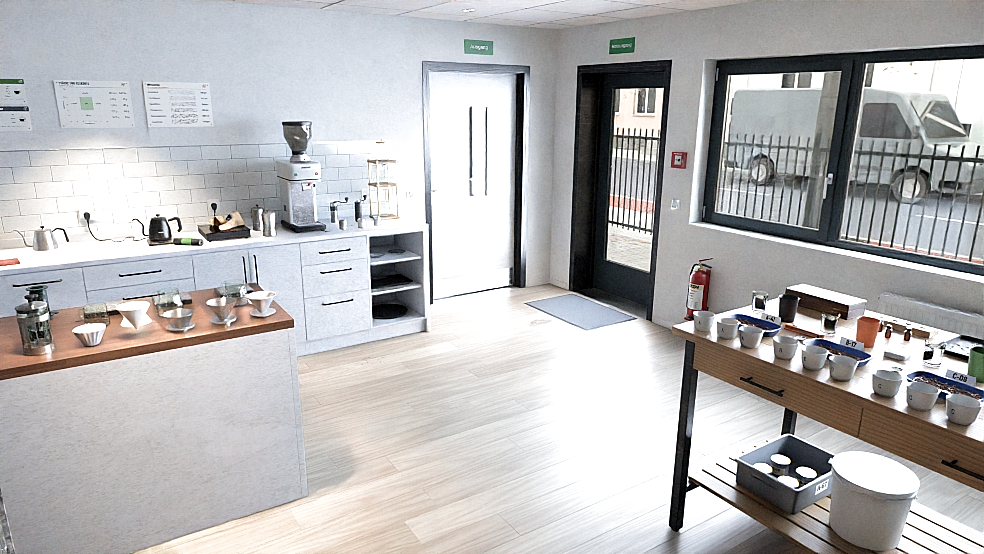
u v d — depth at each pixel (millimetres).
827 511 2587
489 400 4040
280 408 2872
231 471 2813
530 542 2739
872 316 2662
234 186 4764
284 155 4911
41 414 2362
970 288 3475
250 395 2782
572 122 6031
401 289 5048
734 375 2422
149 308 2937
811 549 2355
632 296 6047
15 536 2406
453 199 5949
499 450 3460
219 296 3089
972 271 3579
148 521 2664
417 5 4583
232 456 2800
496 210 6243
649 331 5283
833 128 4102
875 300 3909
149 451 2603
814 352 2234
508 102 6038
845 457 2491
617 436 3615
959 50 3485
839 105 4049
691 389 2623
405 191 5541
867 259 3903
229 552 2664
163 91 4366
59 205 4195
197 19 4386
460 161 5898
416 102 5409
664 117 5087
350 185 5256
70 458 2448
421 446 3495
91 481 2508
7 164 3998
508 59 5806
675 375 4432
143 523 2655
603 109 6025
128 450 2557
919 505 2618
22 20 3880
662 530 2822
